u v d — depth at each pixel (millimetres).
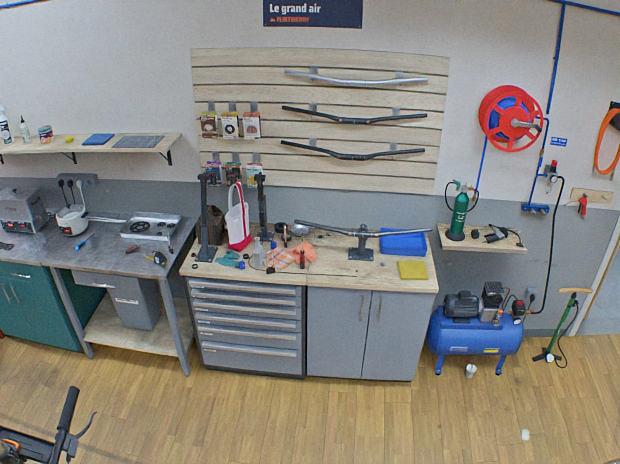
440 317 2729
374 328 2471
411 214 2654
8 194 2550
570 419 2427
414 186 2533
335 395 2734
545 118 2178
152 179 2701
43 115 2517
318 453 2372
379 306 2322
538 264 2753
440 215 2637
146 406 2600
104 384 2716
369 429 2510
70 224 2549
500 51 2075
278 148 2493
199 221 2504
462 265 2816
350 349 2582
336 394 2741
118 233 2650
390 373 2672
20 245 2515
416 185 2528
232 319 2496
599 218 2514
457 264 2816
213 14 2130
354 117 2352
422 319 2403
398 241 2623
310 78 2258
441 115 2290
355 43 2153
